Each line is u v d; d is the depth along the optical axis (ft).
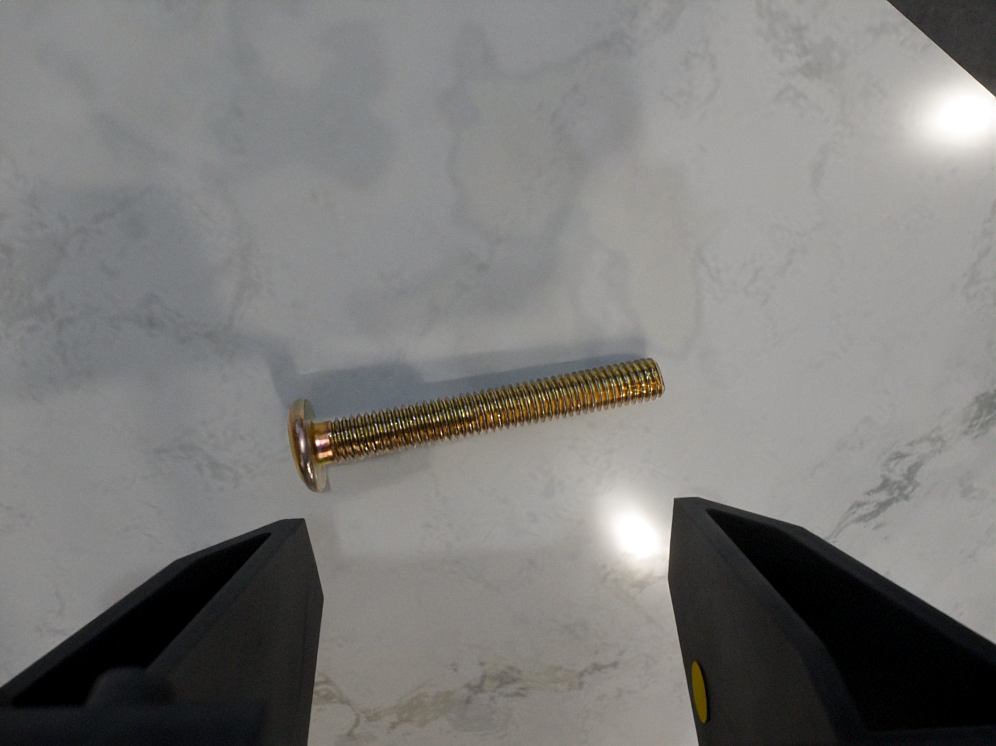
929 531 0.499
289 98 0.358
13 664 0.464
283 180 0.372
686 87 0.375
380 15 0.348
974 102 0.392
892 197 0.408
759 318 0.427
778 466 0.467
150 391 0.406
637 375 0.409
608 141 0.381
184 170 0.365
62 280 0.379
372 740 0.518
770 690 0.194
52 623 0.455
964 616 0.532
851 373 0.447
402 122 0.367
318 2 0.343
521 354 0.420
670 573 0.315
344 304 0.399
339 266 0.391
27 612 0.450
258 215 0.377
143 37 0.341
